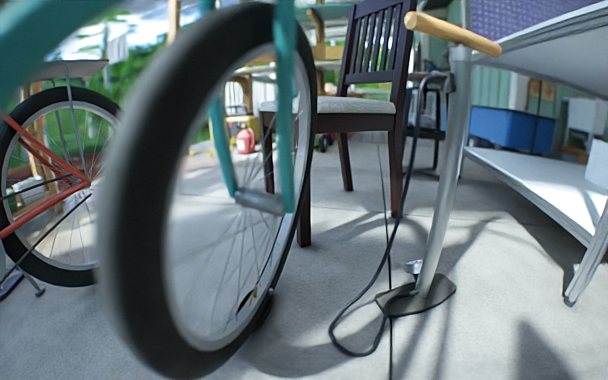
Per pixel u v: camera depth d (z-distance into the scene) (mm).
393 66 811
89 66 518
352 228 945
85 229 884
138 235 138
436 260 519
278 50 222
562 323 399
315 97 522
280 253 621
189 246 817
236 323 421
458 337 451
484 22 1154
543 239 779
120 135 123
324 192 1306
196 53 149
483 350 404
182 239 858
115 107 640
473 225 933
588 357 282
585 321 374
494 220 966
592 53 504
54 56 63
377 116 782
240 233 911
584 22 328
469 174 1659
